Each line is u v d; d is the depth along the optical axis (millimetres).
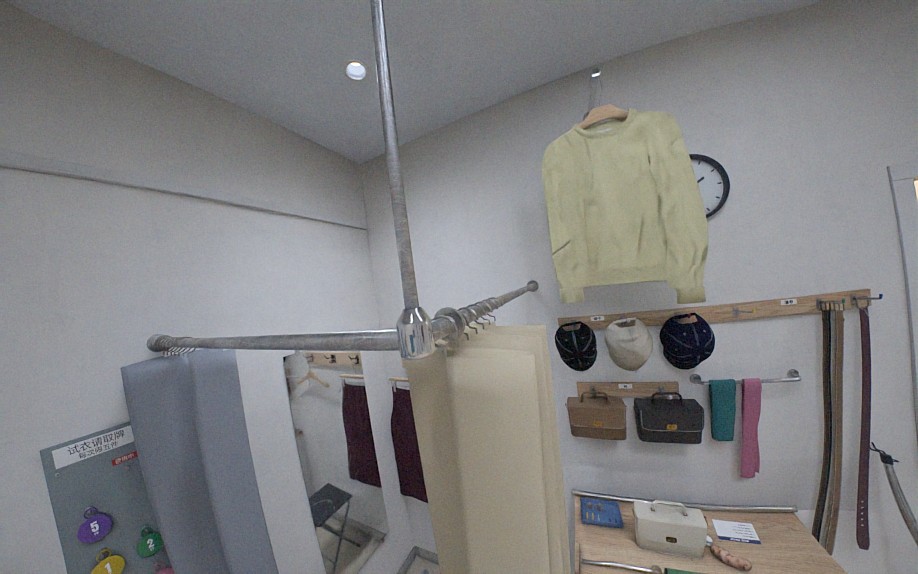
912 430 616
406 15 755
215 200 885
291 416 1056
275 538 897
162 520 494
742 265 867
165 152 756
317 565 1020
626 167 806
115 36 569
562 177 885
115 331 613
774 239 815
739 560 650
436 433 384
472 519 307
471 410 302
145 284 690
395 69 966
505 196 1258
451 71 1016
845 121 672
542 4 761
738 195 860
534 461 280
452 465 376
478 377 296
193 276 810
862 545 634
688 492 958
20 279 446
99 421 549
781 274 810
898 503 583
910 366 617
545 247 1187
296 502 1004
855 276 695
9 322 424
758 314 836
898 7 589
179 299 766
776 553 646
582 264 885
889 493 640
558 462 426
